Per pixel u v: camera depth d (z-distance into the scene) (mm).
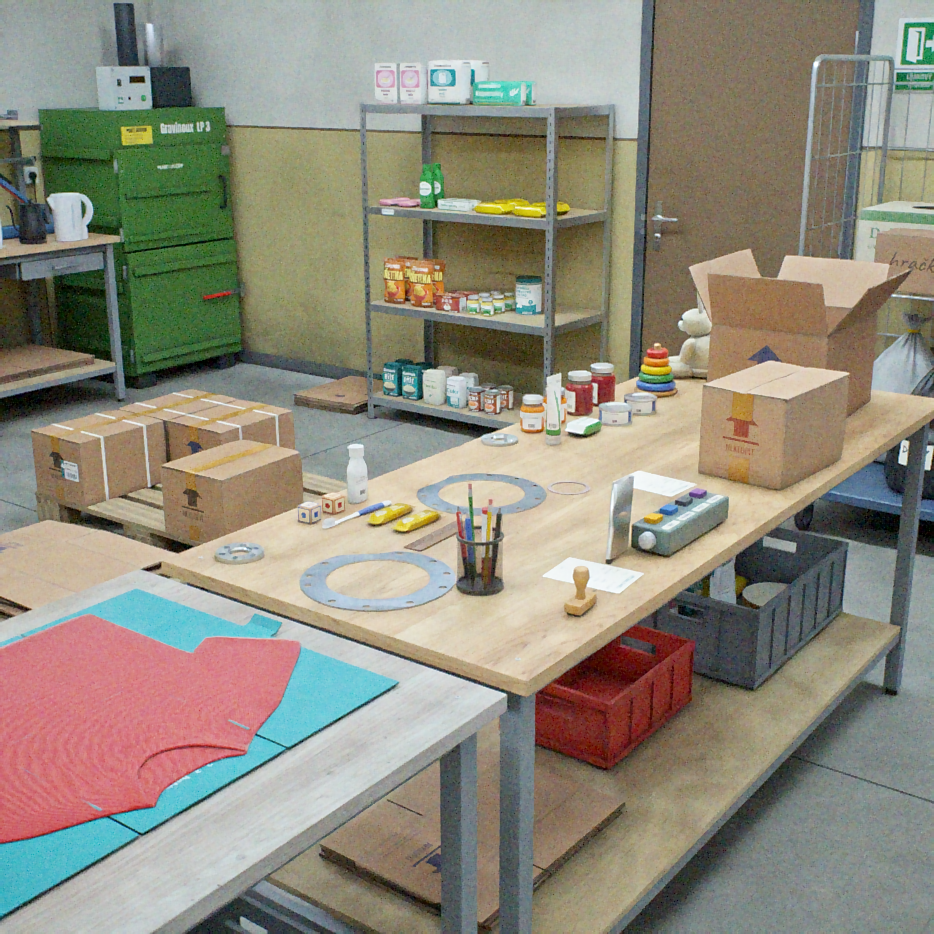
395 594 2135
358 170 6786
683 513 2364
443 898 1876
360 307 7018
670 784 2751
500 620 2034
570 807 2606
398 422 6380
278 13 6853
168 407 5133
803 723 3005
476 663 1887
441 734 1686
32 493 5330
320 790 1557
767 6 5255
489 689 1808
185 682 1806
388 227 6758
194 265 7131
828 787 3138
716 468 2735
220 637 1944
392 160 6631
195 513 4349
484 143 6261
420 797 2644
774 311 3000
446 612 2064
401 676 1847
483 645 1946
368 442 6041
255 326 7557
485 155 6275
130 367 6989
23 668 1850
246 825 1485
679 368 3588
